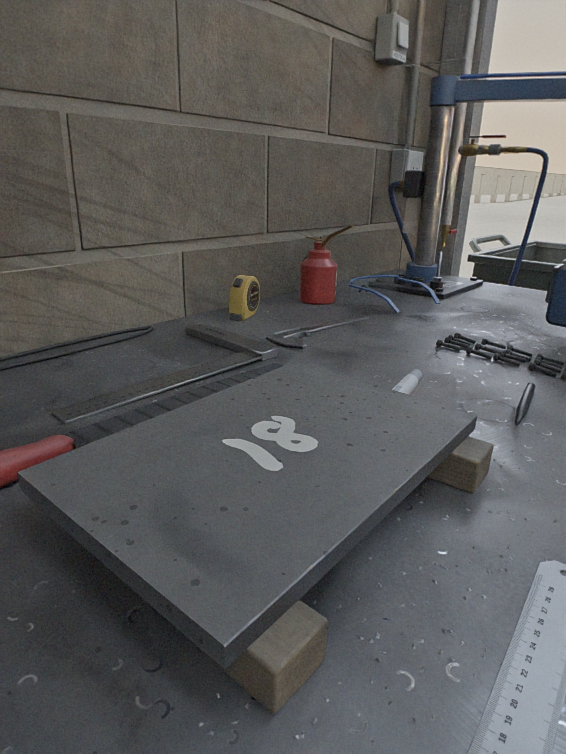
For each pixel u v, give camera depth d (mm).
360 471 335
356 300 1021
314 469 336
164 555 255
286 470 334
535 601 286
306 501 302
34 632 260
